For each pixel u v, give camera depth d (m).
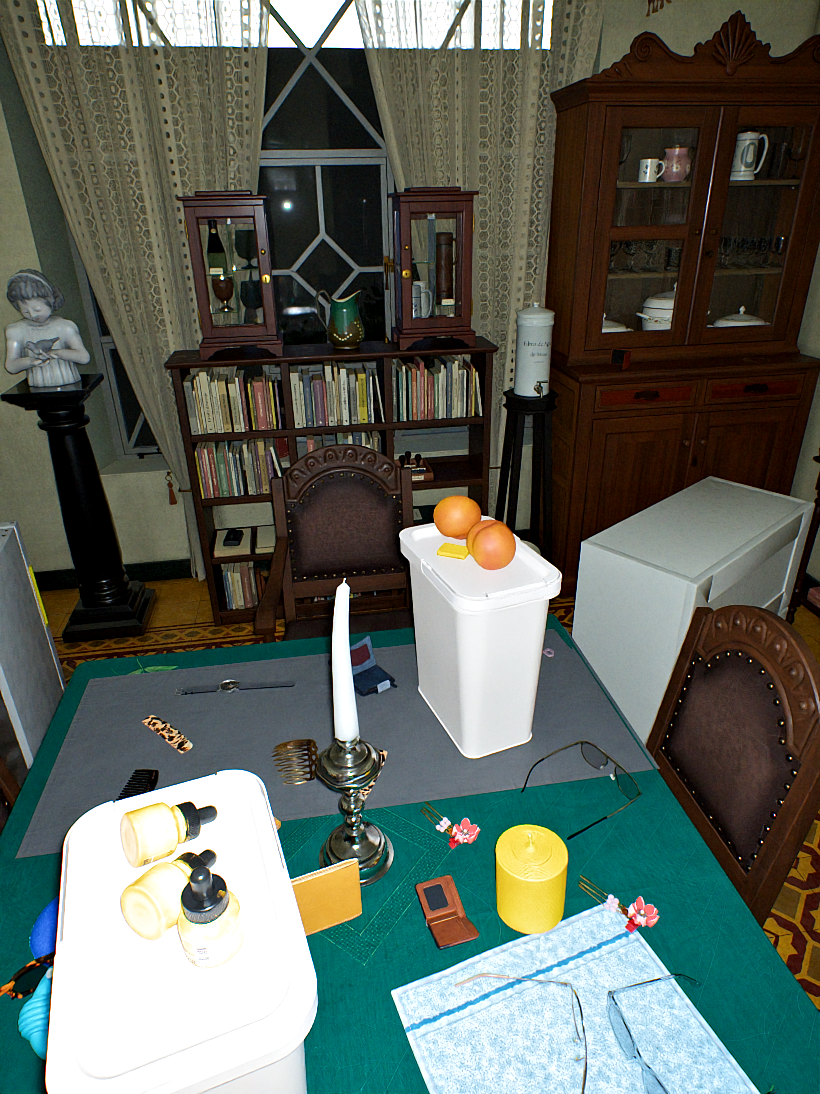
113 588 2.952
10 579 1.824
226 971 0.562
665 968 0.885
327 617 2.205
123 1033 0.522
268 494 2.804
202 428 2.658
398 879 1.015
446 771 1.204
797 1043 0.807
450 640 1.161
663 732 1.472
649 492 3.036
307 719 1.334
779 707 1.150
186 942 0.553
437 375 2.714
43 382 2.567
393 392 2.710
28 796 1.172
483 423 2.813
